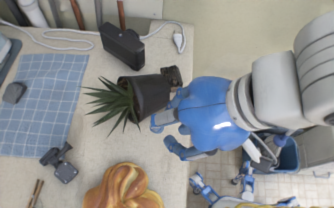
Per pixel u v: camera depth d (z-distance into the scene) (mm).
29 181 390
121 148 437
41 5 563
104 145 437
